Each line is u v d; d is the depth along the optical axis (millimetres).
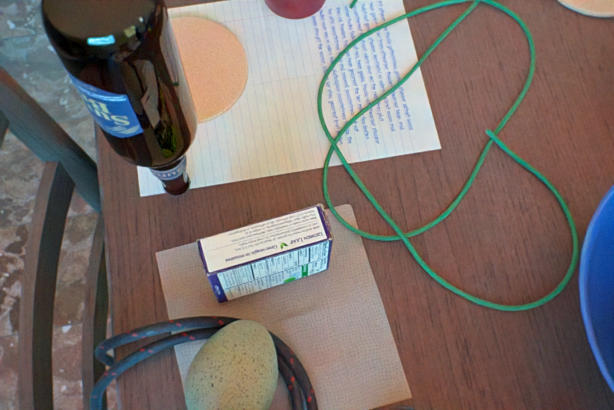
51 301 612
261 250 489
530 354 539
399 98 612
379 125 603
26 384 549
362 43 630
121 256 564
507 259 564
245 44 629
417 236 570
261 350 490
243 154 594
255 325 505
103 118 420
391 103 610
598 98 613
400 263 563
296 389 520
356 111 607
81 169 651
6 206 1378
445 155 594
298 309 547
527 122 605
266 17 639
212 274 483
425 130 602
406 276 559
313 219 497
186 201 580
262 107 608
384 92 614
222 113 604
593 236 496
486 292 555
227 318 531
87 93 395
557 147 597
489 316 549
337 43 630
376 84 616
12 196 1385
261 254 488
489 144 594
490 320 548
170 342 526
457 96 613
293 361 526
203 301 551
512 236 570
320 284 555
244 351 483
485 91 615
